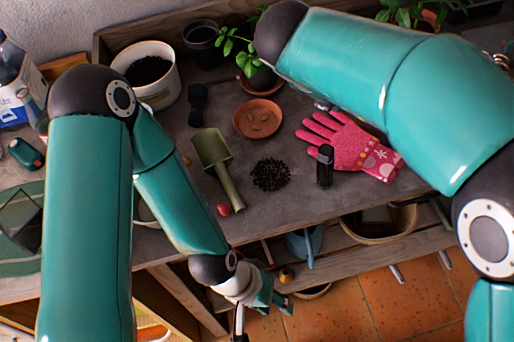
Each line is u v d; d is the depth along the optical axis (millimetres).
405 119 227
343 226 1231
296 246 1219
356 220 1321
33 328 968
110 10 974
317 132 867
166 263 859
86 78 398
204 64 1019
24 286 717
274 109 918
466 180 201
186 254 575
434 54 222
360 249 1285
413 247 1265
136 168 465
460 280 1473
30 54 1011
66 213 368
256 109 934
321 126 869
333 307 1486
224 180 798
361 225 1309
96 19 984
